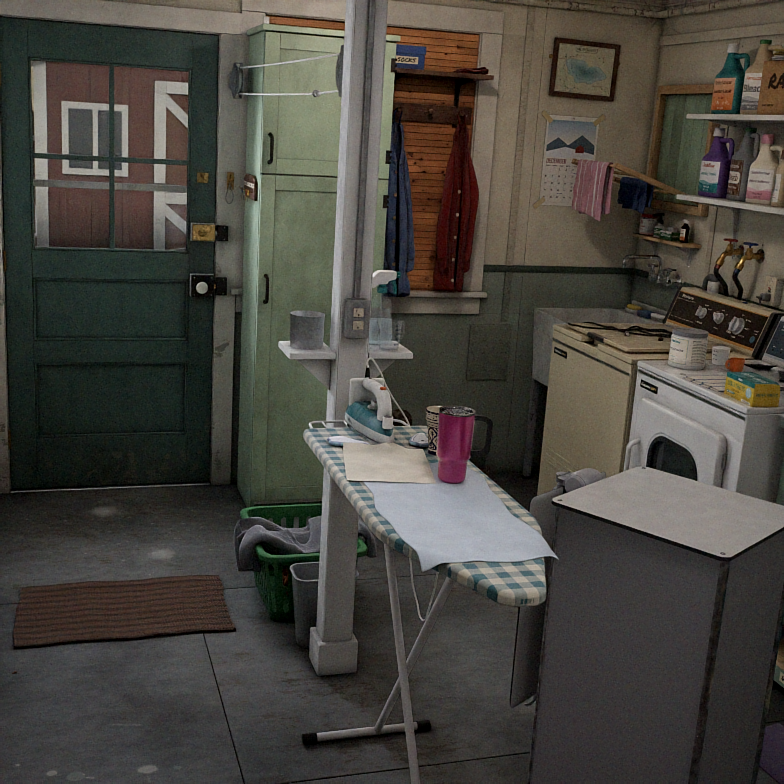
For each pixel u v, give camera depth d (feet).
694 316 15.016
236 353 16.170
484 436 17.764
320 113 14.219
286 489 15.408
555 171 16.934
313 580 11.286
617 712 8.110
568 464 14.762
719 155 14.630
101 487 16.075
